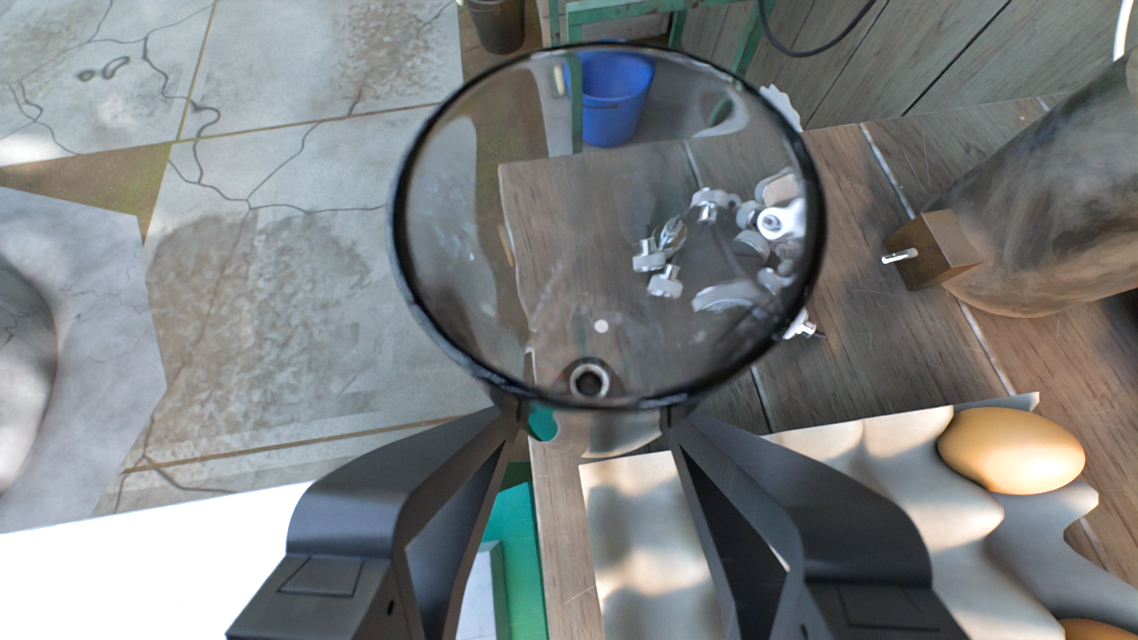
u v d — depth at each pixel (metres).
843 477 0.076
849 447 0.208
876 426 0.222
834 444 0.209
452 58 1.466
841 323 0.261
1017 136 0.224
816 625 0.058
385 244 1.186
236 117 1.403
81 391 1.056
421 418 0.995
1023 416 0.187
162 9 1.648
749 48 0.814
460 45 1.493
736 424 0.241
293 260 1.179
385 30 1.539
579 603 0.211
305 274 1.160
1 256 1.226
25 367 1.019
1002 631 0.178
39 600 0.202
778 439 0.217
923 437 0.212
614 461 0.220
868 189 0.297
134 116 1.427
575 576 0.216
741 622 0.085
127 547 0.209
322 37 1.540
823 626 0.056
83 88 1.492
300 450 0.979
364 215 1.227
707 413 0.244
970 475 0.199
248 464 0.972
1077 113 0.189
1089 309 0.257
